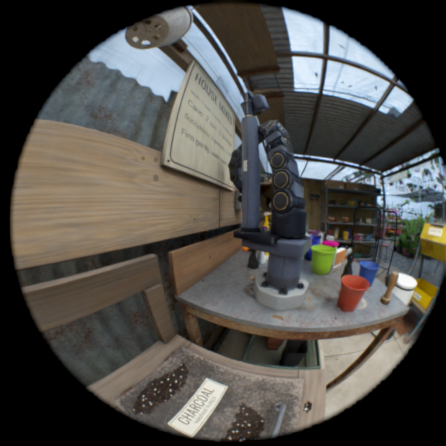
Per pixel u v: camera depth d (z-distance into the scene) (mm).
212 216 563
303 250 258
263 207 1975
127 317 259
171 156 303
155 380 98
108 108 160
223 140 582
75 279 87
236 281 442
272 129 337
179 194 370
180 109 290
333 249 446
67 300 61
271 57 339
